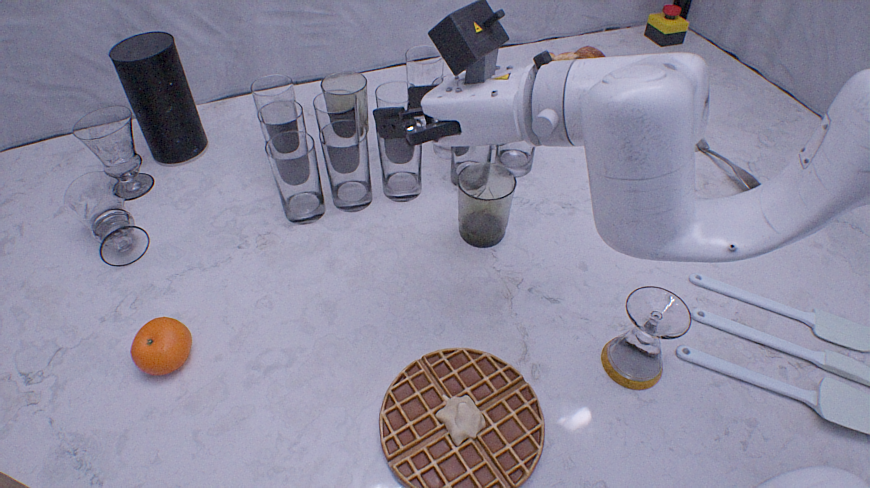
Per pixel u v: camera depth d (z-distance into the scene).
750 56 1.116
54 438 0.541
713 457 0.526
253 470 0.524
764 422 0.550
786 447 0.528
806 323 0.637
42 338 0.634
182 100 0.822
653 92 0.314
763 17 1.053
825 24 0.926
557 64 0.438
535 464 0.512
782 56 1.035
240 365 0.611
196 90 0.999
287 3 0.960
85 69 0.896
